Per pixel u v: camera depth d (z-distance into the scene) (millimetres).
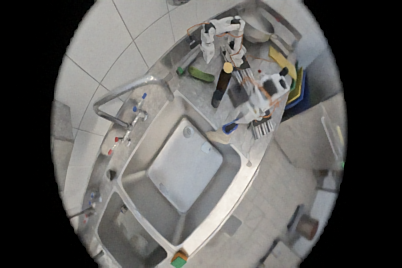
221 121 515
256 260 1031
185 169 813
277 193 1252
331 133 398
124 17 186
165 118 611
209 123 516
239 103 207
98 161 385
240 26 300
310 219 764
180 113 765
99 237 380
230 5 543
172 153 834
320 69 462
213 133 539
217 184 627
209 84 550
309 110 548
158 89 548
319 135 542
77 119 208
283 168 1314
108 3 111
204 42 341
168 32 385
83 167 301
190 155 832
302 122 684
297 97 705
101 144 378
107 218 502
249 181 465
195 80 551
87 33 114
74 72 134
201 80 554
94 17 104
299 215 978
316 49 504
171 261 361
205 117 519
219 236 1173
